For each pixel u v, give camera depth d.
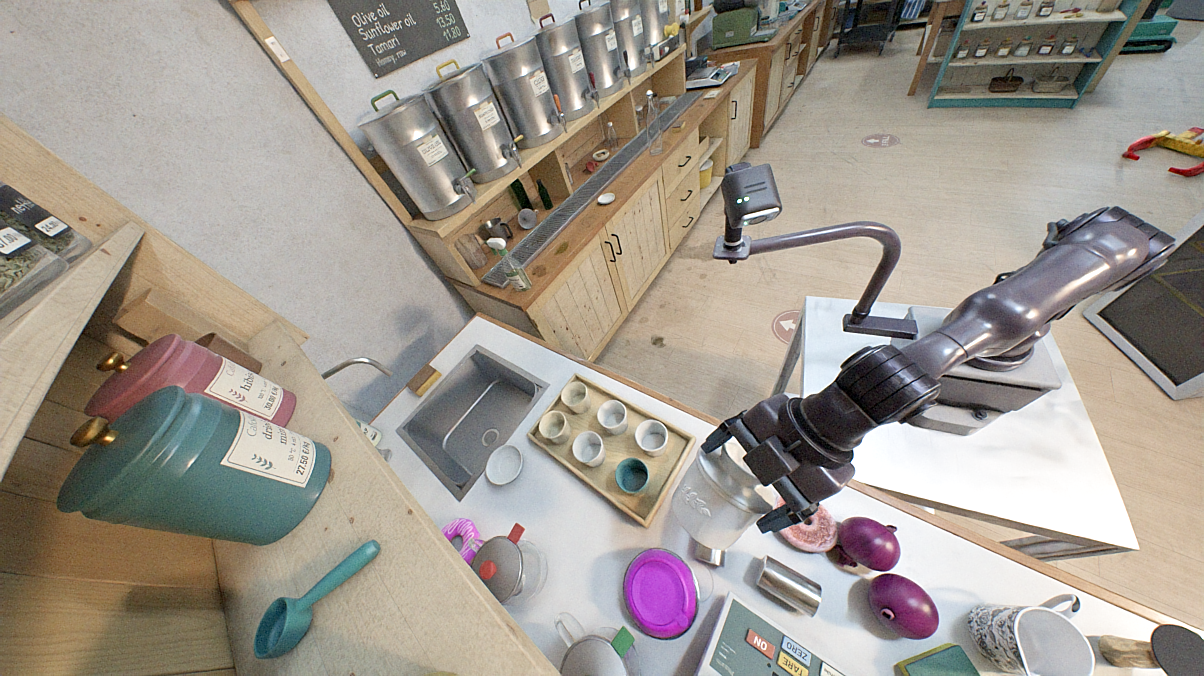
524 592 0.559
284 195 1.024
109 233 0.454
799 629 0.433
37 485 0.243
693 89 2.340
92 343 0.461
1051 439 0.570
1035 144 2.077
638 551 0.552
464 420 1.034
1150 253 0.227
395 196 1.254
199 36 0.770
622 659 0.387
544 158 1.607
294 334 0.700
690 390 1.677
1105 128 1.980
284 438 0.321
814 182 2.492
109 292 0.472
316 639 0.243
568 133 1.534
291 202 1.044
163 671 0.207
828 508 0.512
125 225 0.421
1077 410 0.583
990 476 0.569
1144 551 0.843
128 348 0.506
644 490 0.577
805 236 0.509
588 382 0.780
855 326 0.665
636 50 1.750
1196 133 1.643
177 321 0.488
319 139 1.048
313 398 0.446
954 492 0.572
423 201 1.188
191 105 0.802
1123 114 2.014
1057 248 0.233
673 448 0.641
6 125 0.349
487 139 1.241
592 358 1.837
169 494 0.231
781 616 0.448
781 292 1.907
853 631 0.415
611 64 1.630
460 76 1.089
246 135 0.908
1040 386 0.500
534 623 0.526
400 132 1.005
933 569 0.428
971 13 2.321
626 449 0.667
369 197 1.223
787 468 0.258
